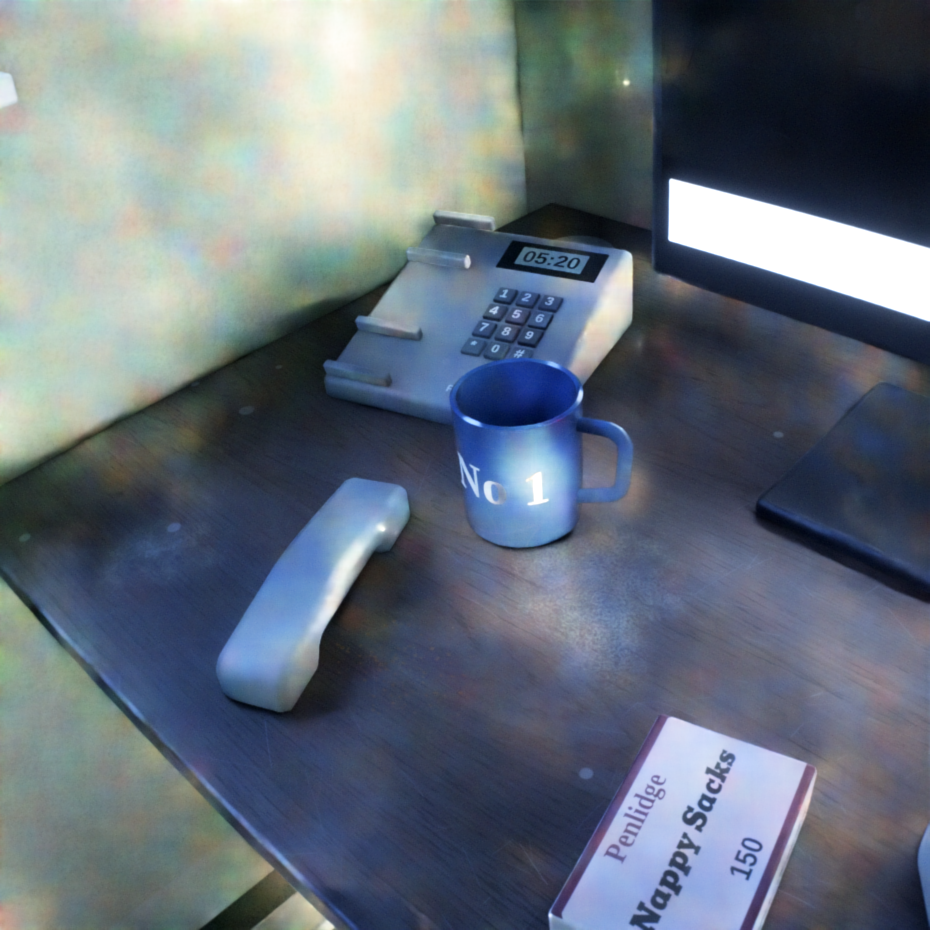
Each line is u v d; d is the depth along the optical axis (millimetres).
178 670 572
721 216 652
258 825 482
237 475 727
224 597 621
